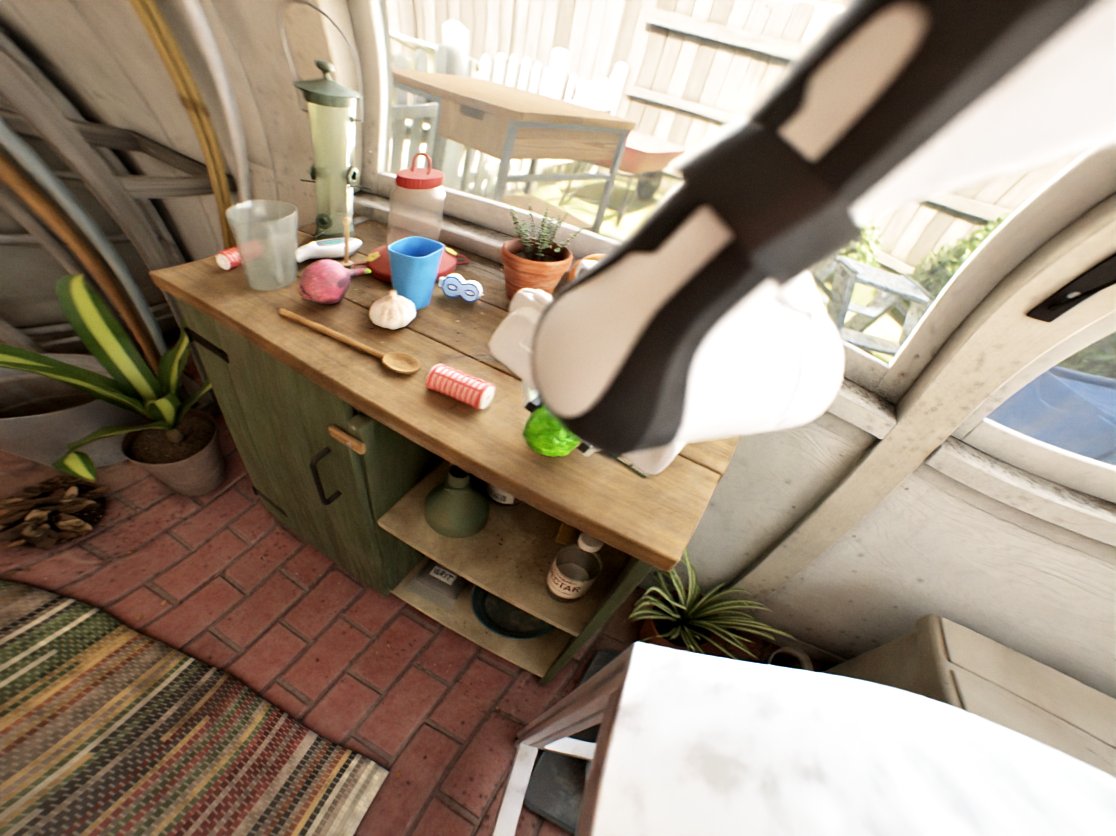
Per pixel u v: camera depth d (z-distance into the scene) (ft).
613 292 0.673
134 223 3.052
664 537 1.568
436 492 2.699
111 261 3.182
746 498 3.124
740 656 3.864
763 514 3.141
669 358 0.635
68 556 3.251
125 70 3.210
